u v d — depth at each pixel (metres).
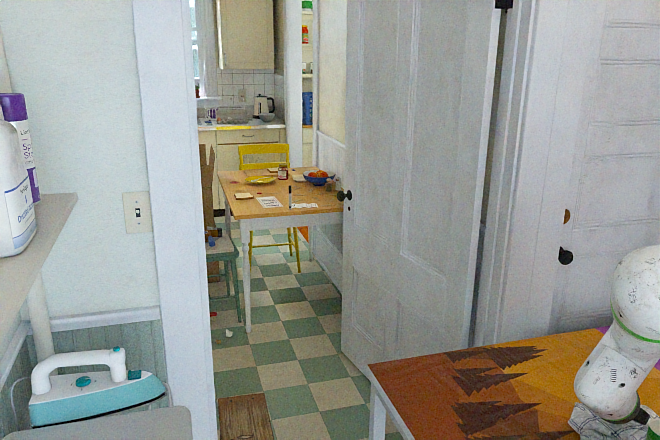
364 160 2.585
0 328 0.673
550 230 1.843
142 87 1.357
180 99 1.390
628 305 0.745
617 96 1.895
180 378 1.623
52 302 1.470
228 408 2.275
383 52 2.321
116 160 1.408
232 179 3.776
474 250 1.967
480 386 1.553
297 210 3.098
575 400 1.496
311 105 5.540
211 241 3.264
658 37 1.855
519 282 1.872
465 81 1.865
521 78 1.674
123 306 1.528
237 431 2.142
